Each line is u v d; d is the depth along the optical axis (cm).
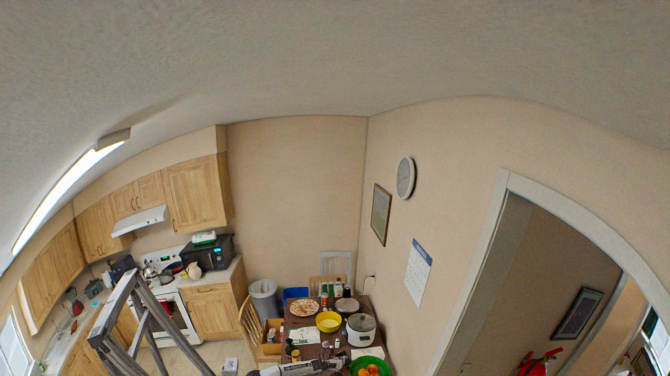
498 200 56.8
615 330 148.2
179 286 221.5
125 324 242.3
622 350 139.4
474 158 62.0
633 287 112.7
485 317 90.4
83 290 211.5
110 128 20.8
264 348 215.4
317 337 196.9
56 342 153.2
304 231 261.7
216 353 281.5
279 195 225.9
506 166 49.4
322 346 192.0
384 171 157.2
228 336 286.4
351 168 213.0
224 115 105.5
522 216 58.2
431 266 110.3
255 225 246.8
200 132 134.7
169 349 282.2
